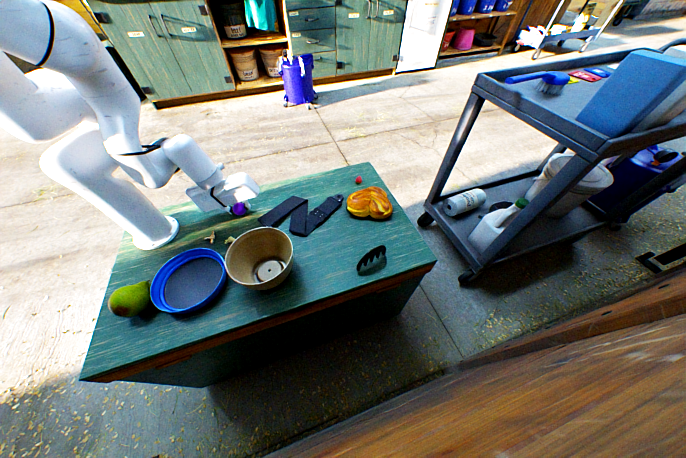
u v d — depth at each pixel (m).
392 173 1.743
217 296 0.591
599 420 0.128
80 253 1.322
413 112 2.340
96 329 0.544
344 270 0.634
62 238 1.390
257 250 0.632
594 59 0.887
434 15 2.579
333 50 2.577
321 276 0.624
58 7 0.344
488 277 1.208
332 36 2.417
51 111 0.420
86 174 0.484
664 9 4.753
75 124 0.467
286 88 2.286
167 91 2.312
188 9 1.945
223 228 0.730
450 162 1.022
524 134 2.065
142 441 0.825
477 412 0.242
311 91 2.343
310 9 2.199
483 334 1.036
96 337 0.533
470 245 1.109
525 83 0.802
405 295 0.842
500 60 3.280
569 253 1.294
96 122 0.511
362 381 0.931
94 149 0.497
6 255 1.318
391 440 0.277
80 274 1.239
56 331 1.060
